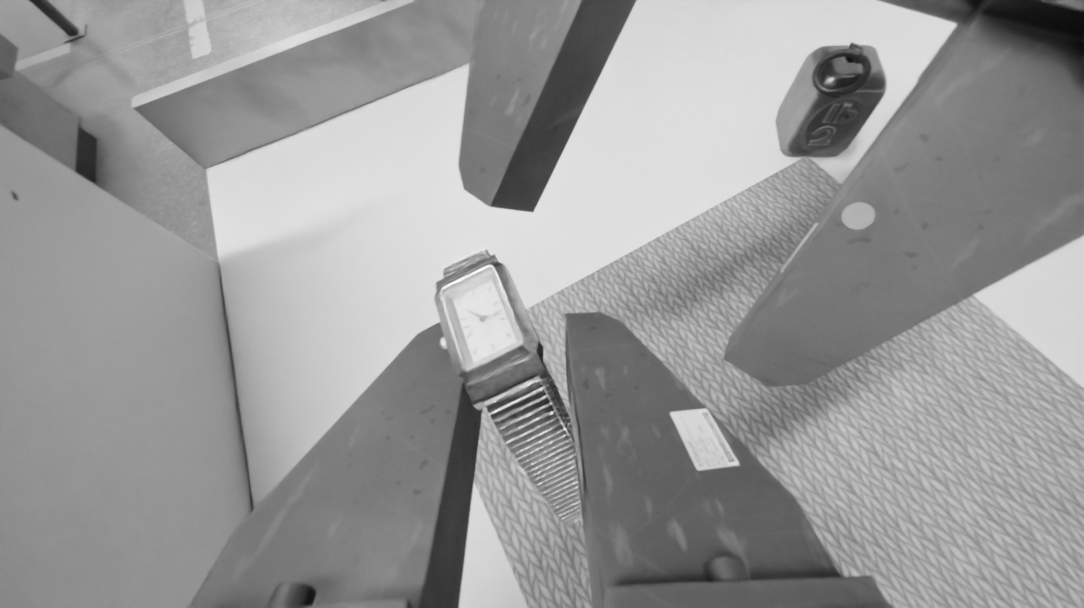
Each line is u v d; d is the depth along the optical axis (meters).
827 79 0.278
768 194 0.315
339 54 0.363
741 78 0.377
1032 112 0.066
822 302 0.081
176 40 2.297
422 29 0.377
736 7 0.421
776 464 0.236
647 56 0.401
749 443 0.242
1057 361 0.250
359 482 0.076
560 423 0.100
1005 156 0.068
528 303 0.299
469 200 0.345
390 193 0.356
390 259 0.327
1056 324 0.259
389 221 0.343
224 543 0.230
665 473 0.074
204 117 0.355
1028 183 0.067
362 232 0.341
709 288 0.287
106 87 2.167
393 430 0.086
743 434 0.245
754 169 0.332
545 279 0.306
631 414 0.086
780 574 0.060
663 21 0.422
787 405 0.249
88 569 0.166
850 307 0.079
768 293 0.091
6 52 1.530
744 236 0.302
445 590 0.071
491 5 0.107
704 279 0.290
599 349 0.104
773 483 0.072
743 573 0.055
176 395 0.245
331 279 0.324
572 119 0.122
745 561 0.061
